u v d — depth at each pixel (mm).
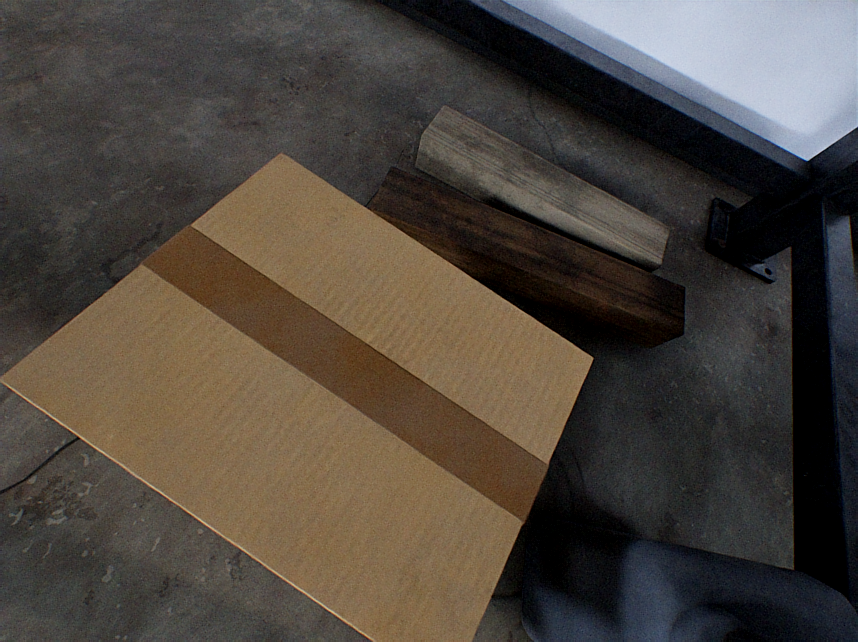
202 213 538
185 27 660
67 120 546
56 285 462
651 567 282
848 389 455
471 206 558
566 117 794
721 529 529
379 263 318
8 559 363
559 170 627
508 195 615
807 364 495
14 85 549
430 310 312
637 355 608
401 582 237
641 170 782
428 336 303
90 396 238
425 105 716
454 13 609
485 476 272
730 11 607
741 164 626
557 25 713
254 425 252
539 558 421
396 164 648
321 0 764
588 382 570
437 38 799
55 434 407
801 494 432
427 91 732
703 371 624
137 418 239
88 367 244
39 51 579
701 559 283
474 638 420
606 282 559
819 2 562
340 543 238
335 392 271
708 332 658
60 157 523
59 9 616
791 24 592
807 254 573
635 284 570
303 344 279
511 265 535
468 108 739
